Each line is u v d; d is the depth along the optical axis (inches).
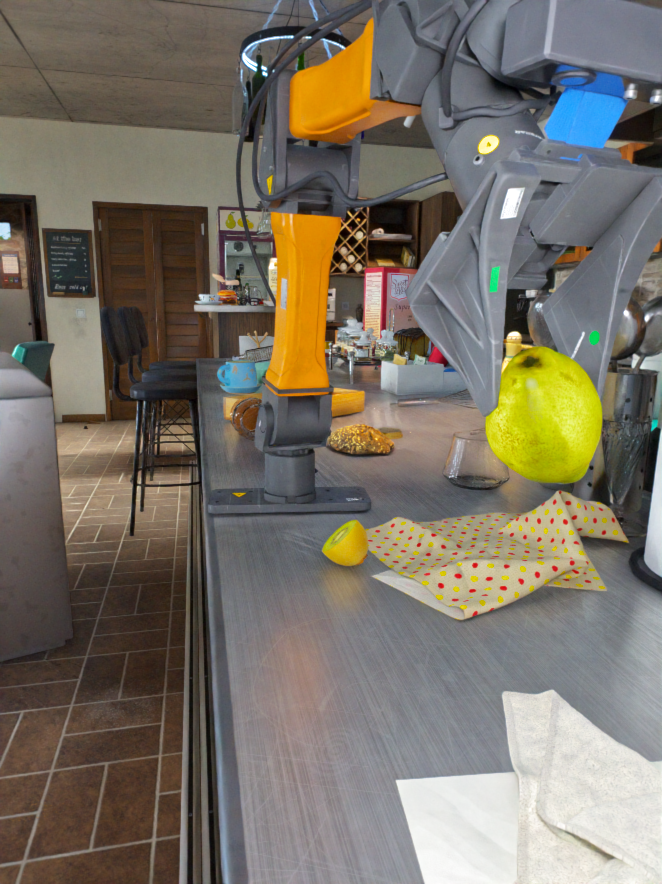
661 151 156.34
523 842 11.17
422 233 236.90
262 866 10.78
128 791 58.83
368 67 17.07
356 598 20.78
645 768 12.57
